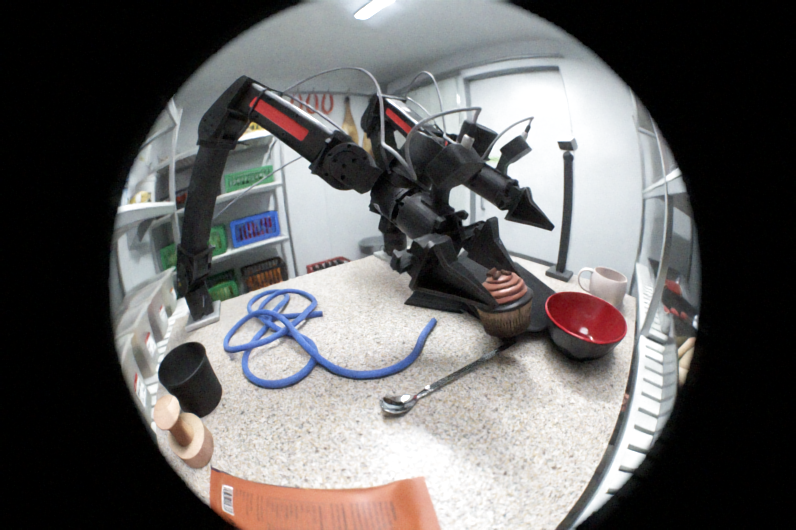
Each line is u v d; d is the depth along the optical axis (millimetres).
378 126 516
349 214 2484
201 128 200
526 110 1301
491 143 311
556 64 826
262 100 215
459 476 143
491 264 284
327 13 612
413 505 113
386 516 99
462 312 373
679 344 234
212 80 834
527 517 89
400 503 112
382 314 386
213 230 1297
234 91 186
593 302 275
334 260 2463
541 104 1182
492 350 289
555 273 475
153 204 367
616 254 1083
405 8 678
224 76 903
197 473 92
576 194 1207
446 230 264
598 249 1189
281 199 1975
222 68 748
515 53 1009
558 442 150
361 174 259
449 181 226
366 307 409
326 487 133
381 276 532
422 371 265
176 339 294
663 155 193
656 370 261
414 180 264
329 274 560
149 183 578
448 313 379
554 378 226
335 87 1849
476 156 214
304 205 2142
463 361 276
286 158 1865
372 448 174
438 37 1101
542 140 1320
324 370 269
